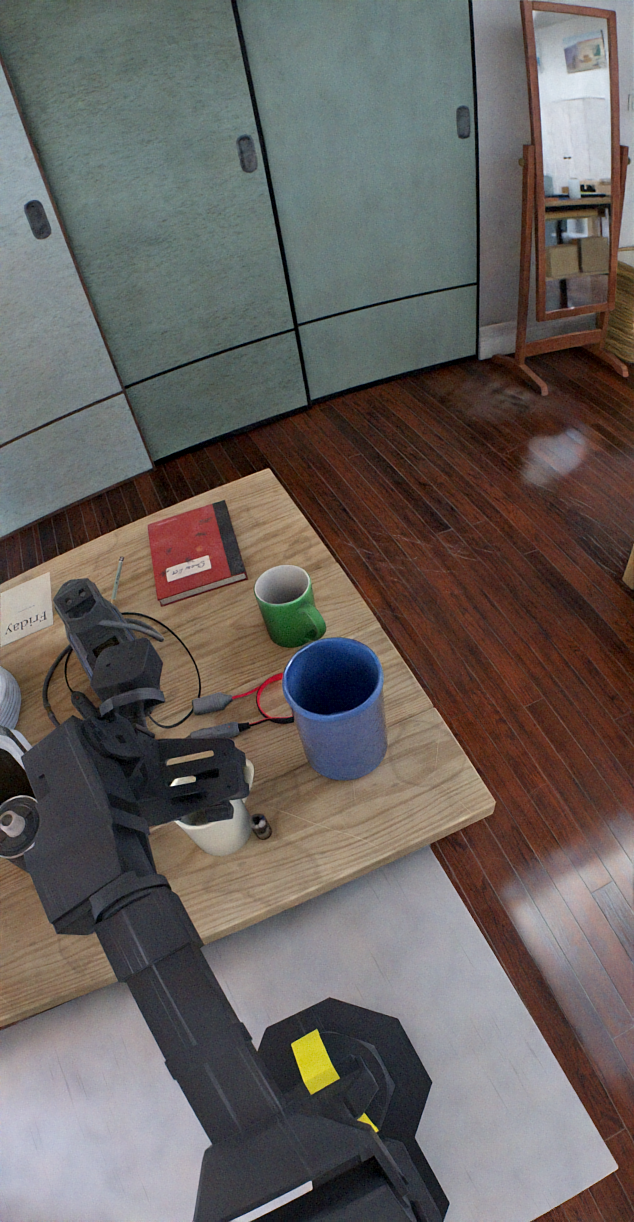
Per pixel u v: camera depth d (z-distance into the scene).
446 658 1.771
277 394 2.412
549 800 1.517
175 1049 0.288
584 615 1.787
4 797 0.755
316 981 0.727
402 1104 0.635
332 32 1.250
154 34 1.099
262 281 1.975
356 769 0.751
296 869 0.729
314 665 0.726
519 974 1.322
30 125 1.214
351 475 2.258
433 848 1.499
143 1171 0.633
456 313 2.385
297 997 0.720
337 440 2.394
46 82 1.117
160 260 1.771
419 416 2.421
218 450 2.475
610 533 1.948
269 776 0.795
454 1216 0.572
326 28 1.233
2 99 1.093
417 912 0.753
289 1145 0.262
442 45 1.353
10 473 2.172
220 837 0.697
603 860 1.420
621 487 2.063
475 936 0.727
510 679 1.708
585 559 1.900
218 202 1.665
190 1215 0.603
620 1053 1.199
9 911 0.747
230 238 1.793
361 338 2.352
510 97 1.587
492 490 2.120
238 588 0.970
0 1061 0.715
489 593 1.874
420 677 1.750
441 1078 0.651
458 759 0.771
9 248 1.502
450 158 1.763
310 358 2.353
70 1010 0.742
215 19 1.109
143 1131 0.657
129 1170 0.635
